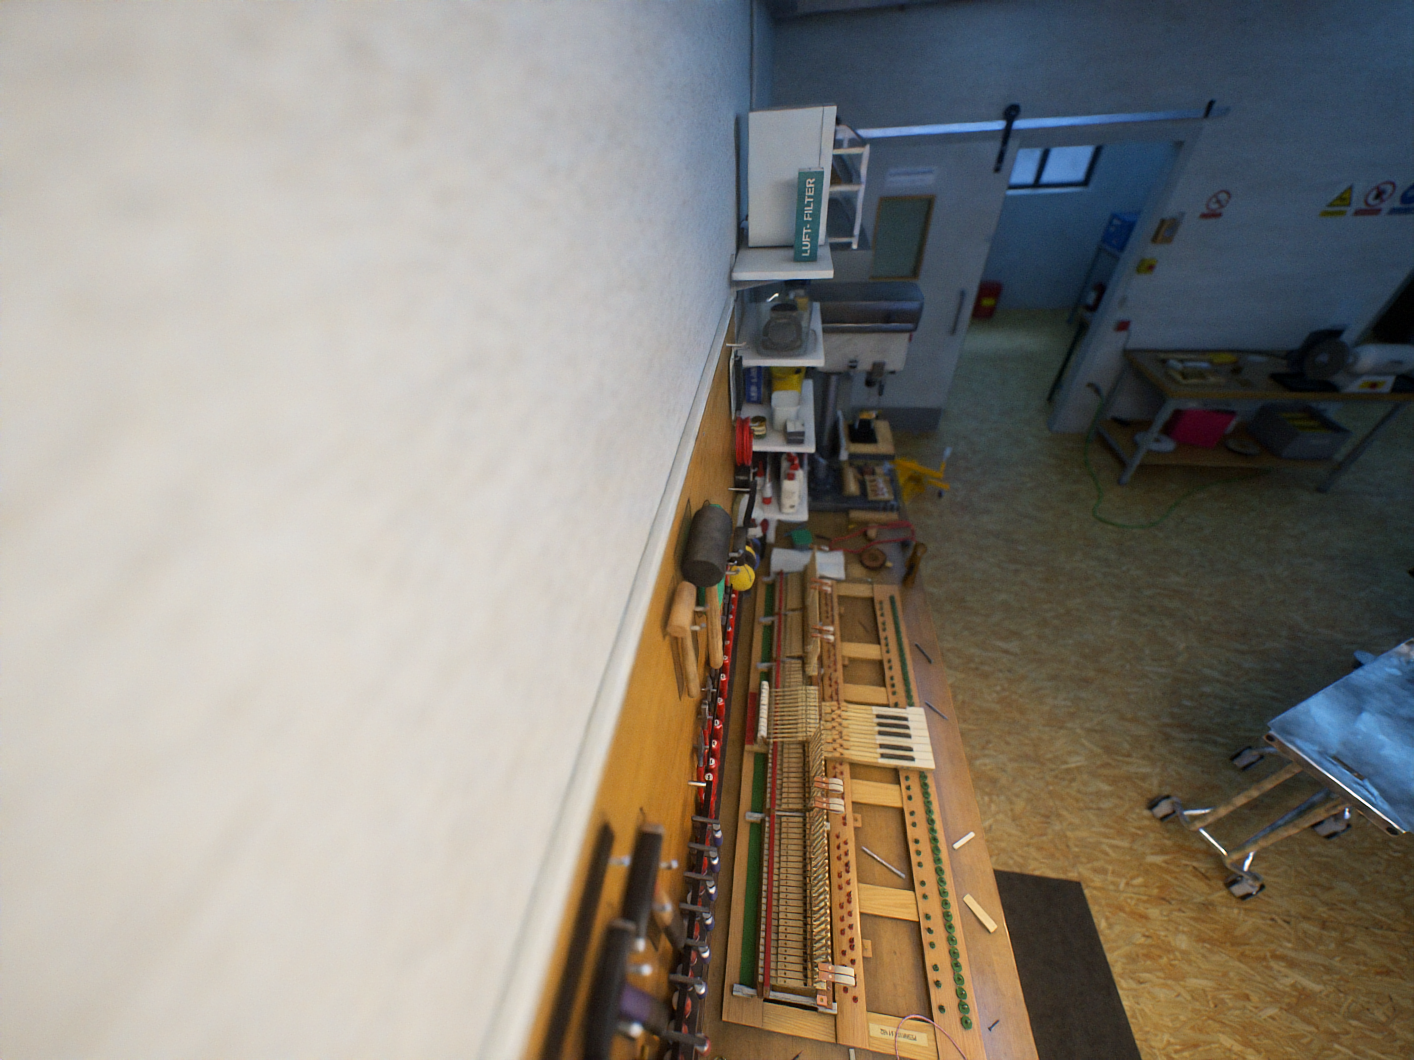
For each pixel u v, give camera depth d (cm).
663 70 61.0
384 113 20.2
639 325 56.5
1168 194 324.8
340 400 18.8
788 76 314.1
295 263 16.9
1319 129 295.9
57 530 11.6
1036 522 358.4
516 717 33.3
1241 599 299.0
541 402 34.5
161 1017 14.1
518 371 31.3
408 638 23.0
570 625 41.4
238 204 15.0
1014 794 227.5
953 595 314.1
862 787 148.7
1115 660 274.2
